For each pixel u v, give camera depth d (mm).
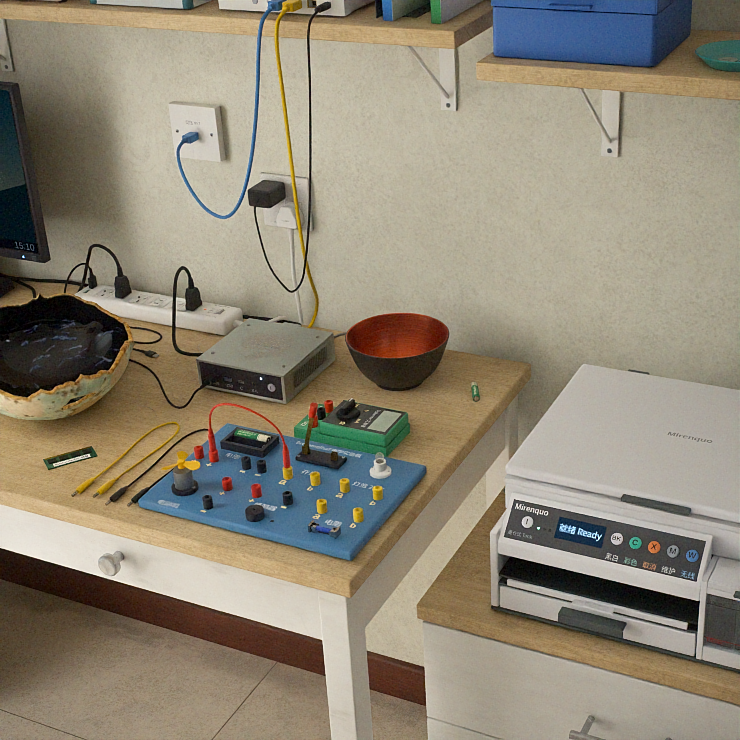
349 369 1972
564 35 1533
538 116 1804
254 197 2007
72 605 2715
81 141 2193
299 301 2106
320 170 2003
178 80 2050
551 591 1575
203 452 1734
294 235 2079
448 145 1886
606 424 1661
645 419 1667
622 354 1906
